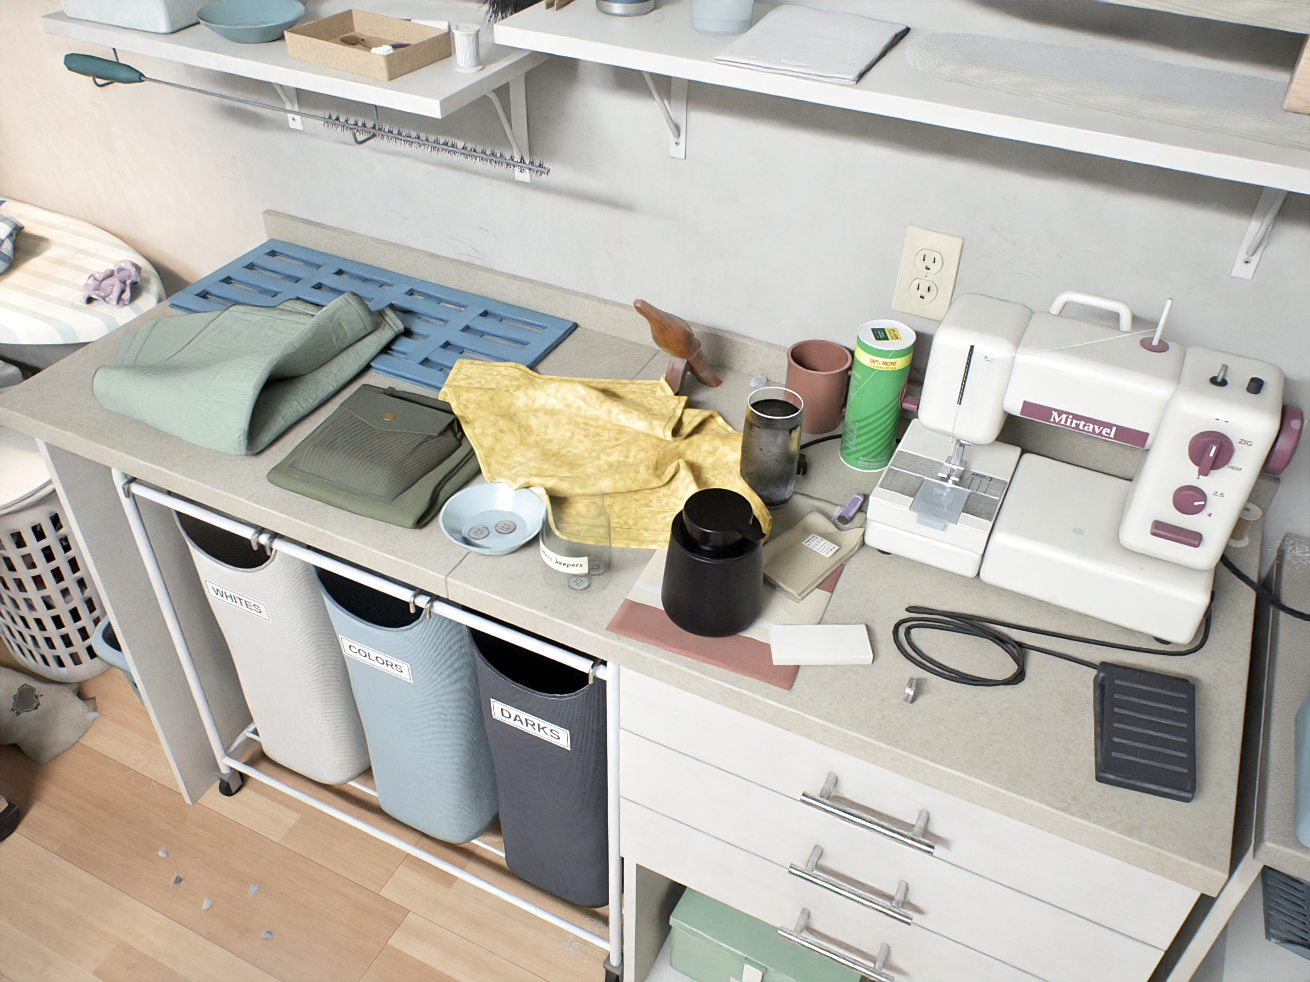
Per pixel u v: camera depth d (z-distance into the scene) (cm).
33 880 191.8
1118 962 109.3
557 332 157.9
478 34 133.3
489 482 128.4
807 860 123.1
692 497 109.4
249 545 185.2
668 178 143.2
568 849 169.7
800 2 123.0
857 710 106.9
